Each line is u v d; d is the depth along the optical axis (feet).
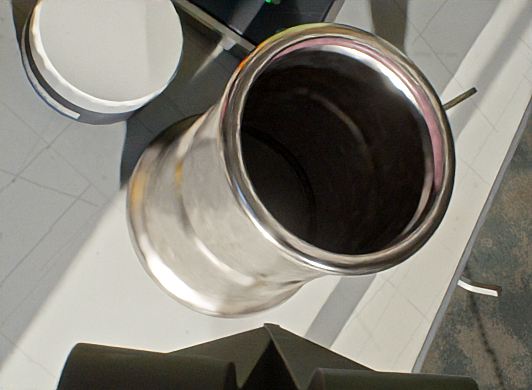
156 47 1.143
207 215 1.020
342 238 1.153
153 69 1.137
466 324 4.586
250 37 1.249
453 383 0.477
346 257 0.952
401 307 1.288
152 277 1.164
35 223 1.141
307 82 1.091
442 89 1.368
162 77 1.139
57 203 1.154
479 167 1.367
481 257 4.677
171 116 1.222
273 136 1.229
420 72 1.018
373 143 1.109
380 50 1.005
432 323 1.303
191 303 1.169
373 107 1.079
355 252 1.079
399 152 1.074
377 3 1.355
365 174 1.123
